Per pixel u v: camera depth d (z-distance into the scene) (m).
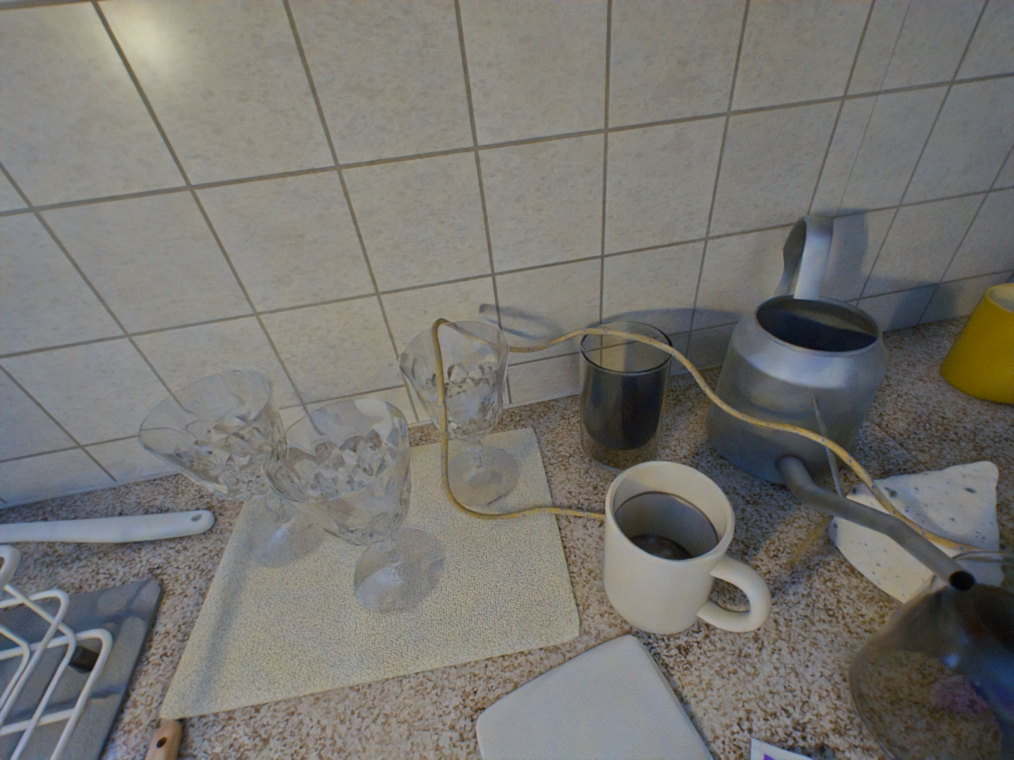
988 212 0.501
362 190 0.362
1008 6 0.376
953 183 0.469
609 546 0.306
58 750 0.278
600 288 0.460
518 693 0.301
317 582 0.377
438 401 0.318
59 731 0.308
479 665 0.322
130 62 0.290
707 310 0.504
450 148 0.356
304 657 0.333
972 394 0.479
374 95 0.326
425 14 0.305
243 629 0.352
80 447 0.452
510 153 0.367
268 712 0.310
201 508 0.452
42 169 0.314
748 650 0.315
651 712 0.287
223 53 0.296
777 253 0.477
